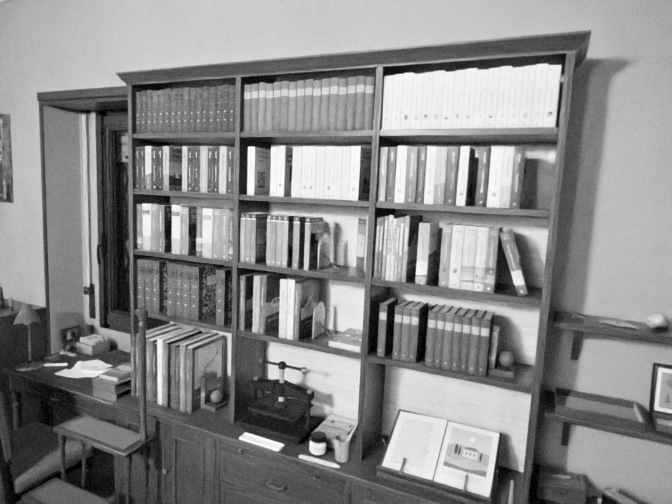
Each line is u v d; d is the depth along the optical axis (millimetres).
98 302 3108
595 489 1721
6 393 2770
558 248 1695
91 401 2423
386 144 1748
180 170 2178
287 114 1836
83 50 2593
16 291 3059
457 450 1721
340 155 1753
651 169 1555
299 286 1889
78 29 2594
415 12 1825
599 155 1613
